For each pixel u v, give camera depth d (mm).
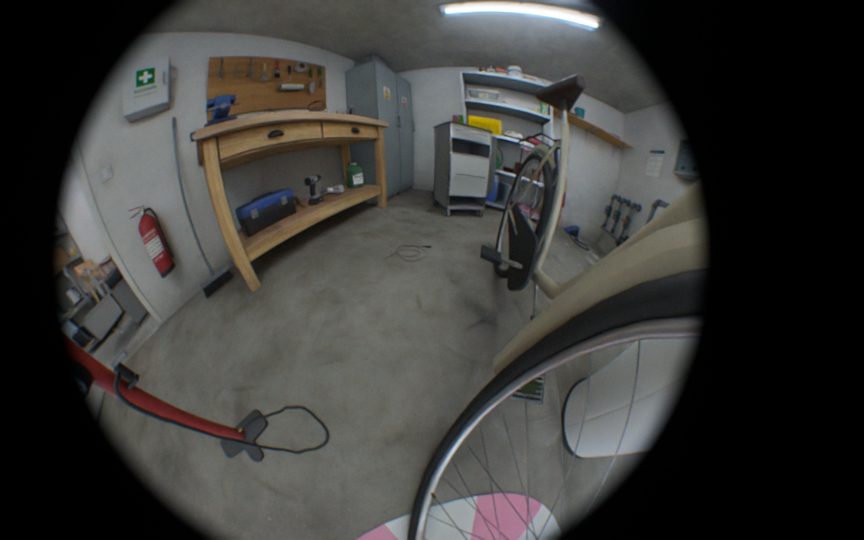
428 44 723
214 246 844
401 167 2051
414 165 2361
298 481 119
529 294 650
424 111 1783
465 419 209
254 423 240
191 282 684
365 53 961
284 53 523
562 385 231
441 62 1065
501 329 534
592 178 760
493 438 207
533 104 859
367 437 282
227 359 420
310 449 222
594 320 66
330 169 1648
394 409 358
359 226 1397
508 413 258
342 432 292
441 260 951
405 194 2244
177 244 544
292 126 678
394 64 1259
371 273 890
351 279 858
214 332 512
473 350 490
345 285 822
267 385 383
